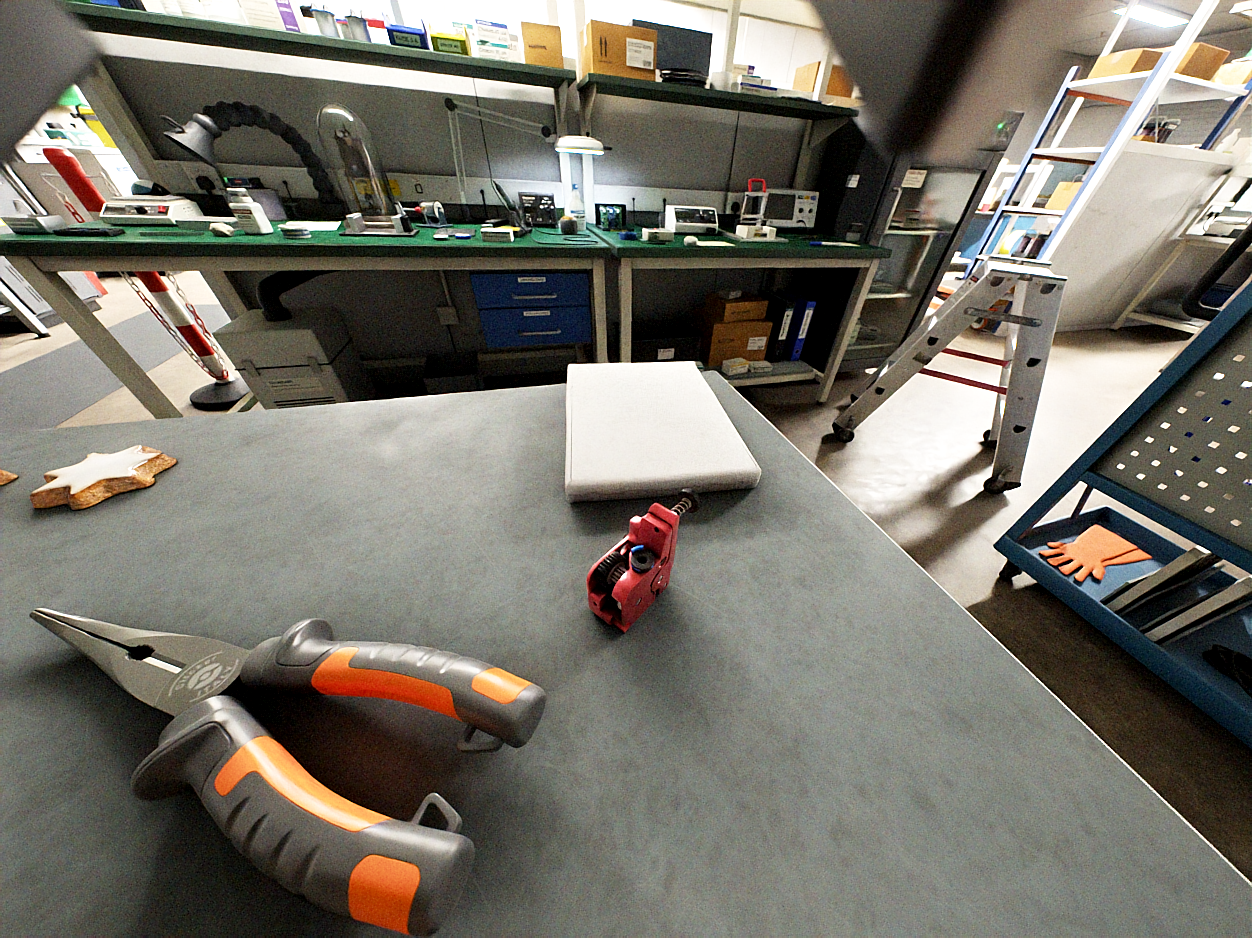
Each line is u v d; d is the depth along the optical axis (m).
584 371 0.371
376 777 0.136
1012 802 0.140
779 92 1.734
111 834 0.121
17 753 0.136
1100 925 0.117
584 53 1.356
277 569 0.201
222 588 0.191
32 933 0.106
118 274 3.280
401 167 1.509
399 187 1.488
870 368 2.276
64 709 0.147
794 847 0.127
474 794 0.134
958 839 0.131
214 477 0.254
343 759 0.140
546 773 0.140
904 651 0.184
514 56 1.313
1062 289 1.171
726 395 0.390
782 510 0.258
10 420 1.565
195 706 0.133
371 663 0.143
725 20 4.964
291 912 0.111
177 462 0.264
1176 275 3.501
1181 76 2.355
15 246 0.865
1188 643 0.912
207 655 0.152
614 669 0.170
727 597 0.202
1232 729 0.767
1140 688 0.946
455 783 0.136
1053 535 1.182
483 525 0.233
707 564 0.219
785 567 0.220
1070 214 2.735
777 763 0.146
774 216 1.793
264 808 0.110
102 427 0.291
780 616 0.195
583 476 0.244
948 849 0.129
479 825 0.128
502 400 0.357
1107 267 3.145
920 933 0.114
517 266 1.222
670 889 0.119
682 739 0.150
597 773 0.140
